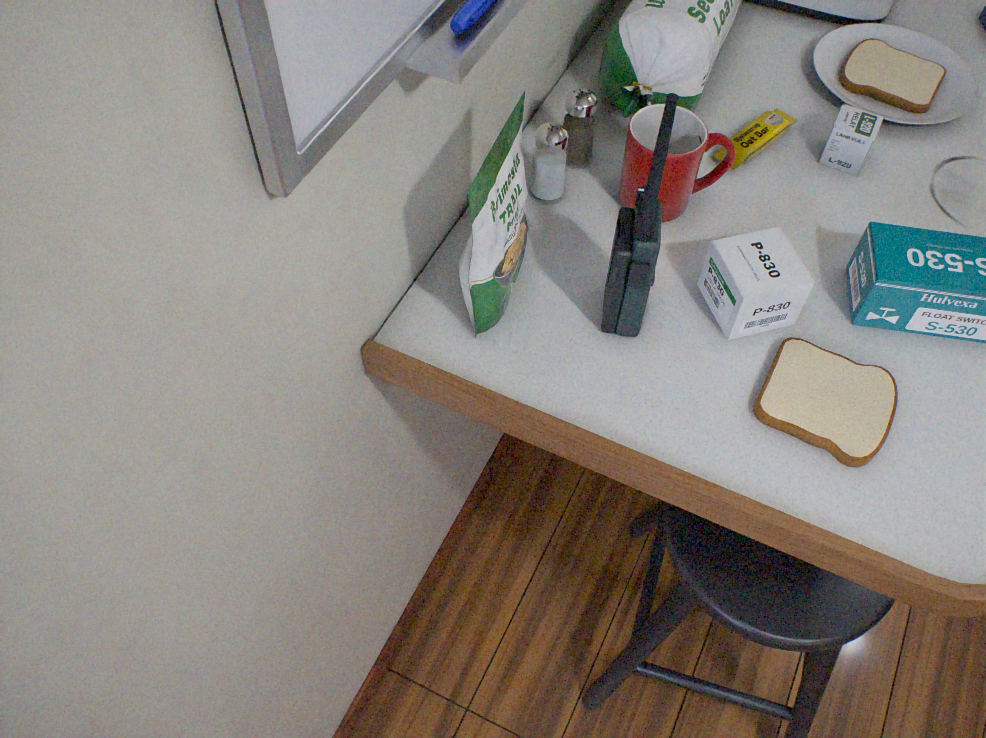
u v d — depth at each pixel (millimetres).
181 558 634
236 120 499
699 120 851
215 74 466
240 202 534
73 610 531
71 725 577
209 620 717
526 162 951
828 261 874
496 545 1481
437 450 1171
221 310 560
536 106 1001
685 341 813
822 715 1323
